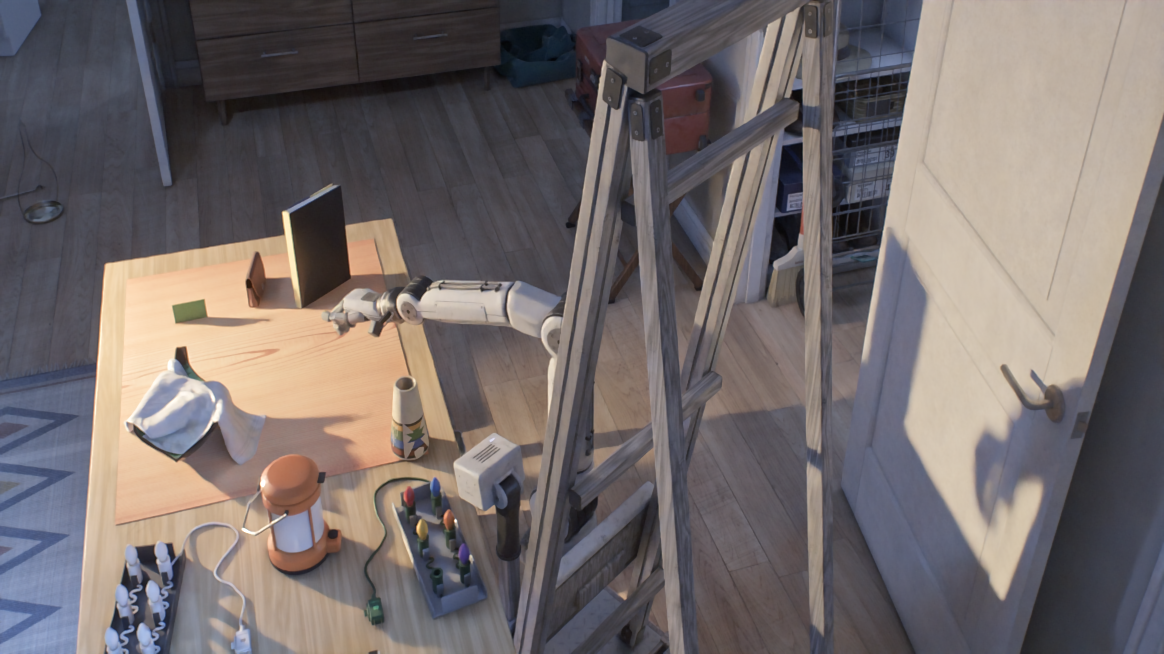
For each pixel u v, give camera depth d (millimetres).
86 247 4314
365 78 5131
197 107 5225
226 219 4482
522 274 4212
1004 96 2286
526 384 3715
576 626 2733
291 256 2650
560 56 5527
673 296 1568
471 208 4574
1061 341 2127
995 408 2399
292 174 4765
